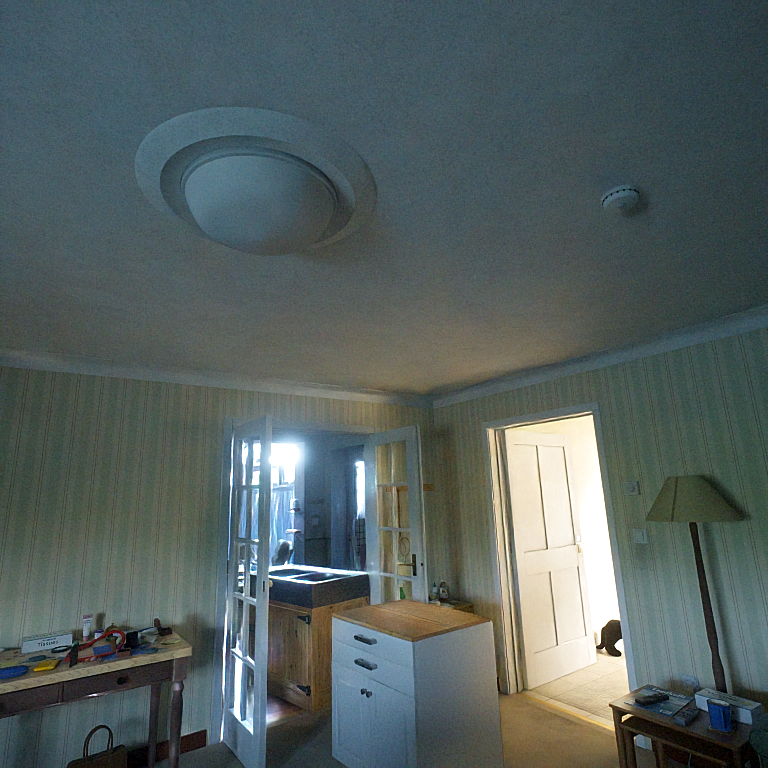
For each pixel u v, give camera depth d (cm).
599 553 503.5
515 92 112.8
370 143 127.7
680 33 99.4
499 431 420.4
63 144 124.6
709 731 201.6
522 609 385.9
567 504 450.5
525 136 126.9
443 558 440.5
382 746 254.4
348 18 94.1
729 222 171.7
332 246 179.5
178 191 142.9
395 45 100.1
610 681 385.9
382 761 253.0
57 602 277.6
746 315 262.7
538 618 396.6
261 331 268.0
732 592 259.1
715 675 238.6
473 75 107.9
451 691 255.5
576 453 516.6
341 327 265.7
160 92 109.7
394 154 132.1
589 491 515.9
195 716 305.0
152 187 140.8
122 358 309.6
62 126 118.6
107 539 297.7
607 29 98.1
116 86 107.8
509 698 360.2
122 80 106.3
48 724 264.6
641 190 151.6
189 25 94.5
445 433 455.9
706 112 120.7
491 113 118.9
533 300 236.5
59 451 293.0
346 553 613.8
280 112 116.5
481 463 415.0
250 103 113.6
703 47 102.8
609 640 447.8
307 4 91.2
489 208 158.6
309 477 623.2
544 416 366.2
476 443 422.2
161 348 292.0
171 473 326.2
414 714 239.2
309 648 355.8
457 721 254.0
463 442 435.3
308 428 389.9
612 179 145.7
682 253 193.5
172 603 310.6
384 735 254.2
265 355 312.9
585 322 270.1
